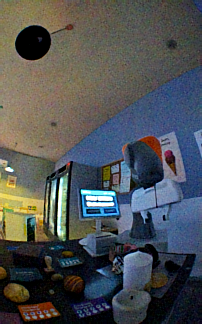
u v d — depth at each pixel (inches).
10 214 55.12
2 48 27.08
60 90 74.23
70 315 3.05
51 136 135.17
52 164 219.01
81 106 92.57
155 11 19.03
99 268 12.46
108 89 76.54
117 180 81.95
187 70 51.21
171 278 7.55
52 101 83.65
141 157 15.76
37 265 9.82
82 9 20.89
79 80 67.79
